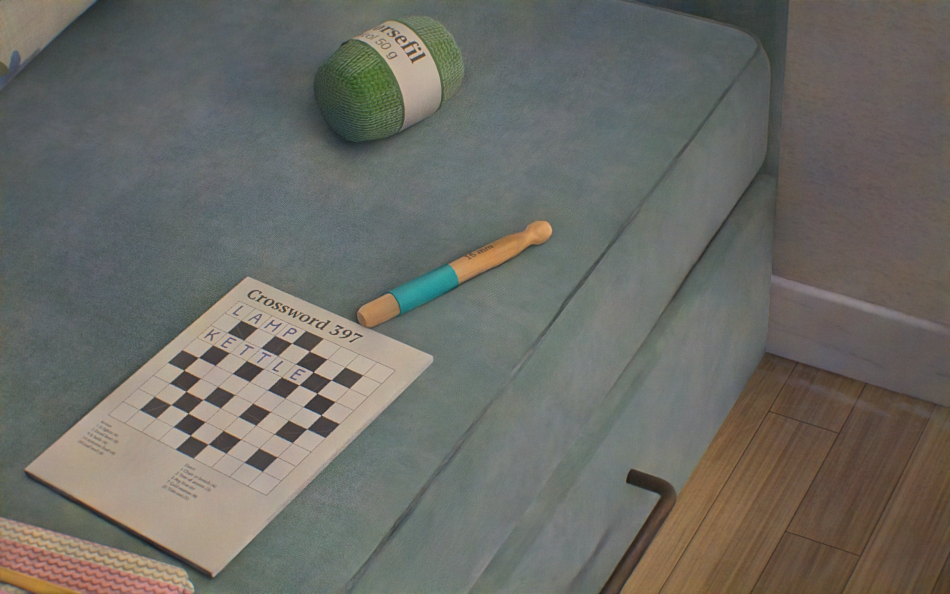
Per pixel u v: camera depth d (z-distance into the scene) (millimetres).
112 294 1203
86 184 1299
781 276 1715
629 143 1313
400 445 1090
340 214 1259
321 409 1104
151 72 1408
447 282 1180
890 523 1595
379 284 1201
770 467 1655
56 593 961
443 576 1102
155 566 985
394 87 1277
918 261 1630
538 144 1314
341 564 1026
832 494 1625
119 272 1220
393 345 1145
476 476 1108
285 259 1224
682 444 1485
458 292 1193
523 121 1336
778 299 1723
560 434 1216
